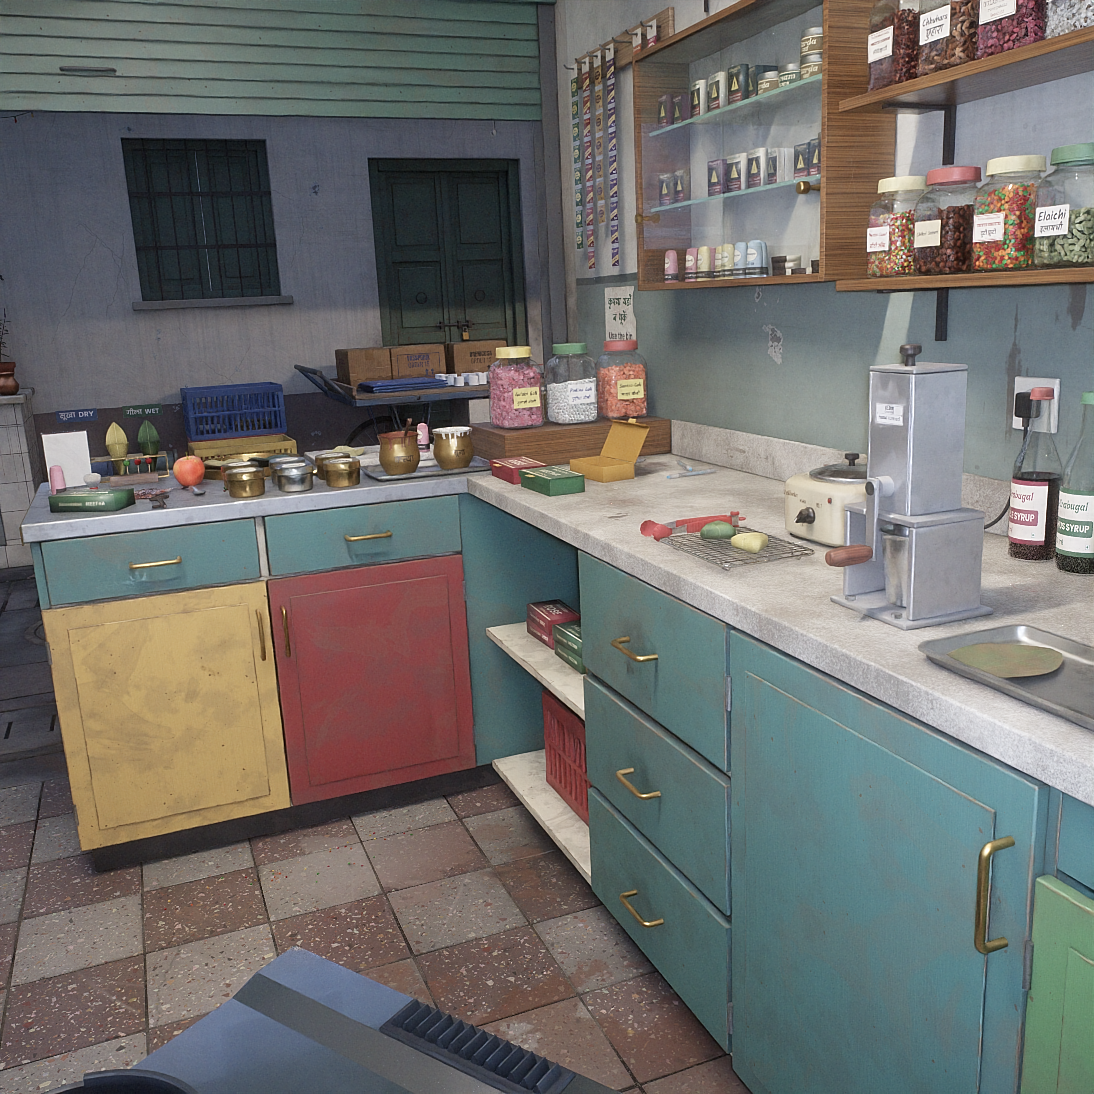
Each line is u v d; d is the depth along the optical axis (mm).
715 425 2569
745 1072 1570
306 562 2419
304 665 2462
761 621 1363
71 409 6034
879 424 1299
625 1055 1773
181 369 6215
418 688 2583
